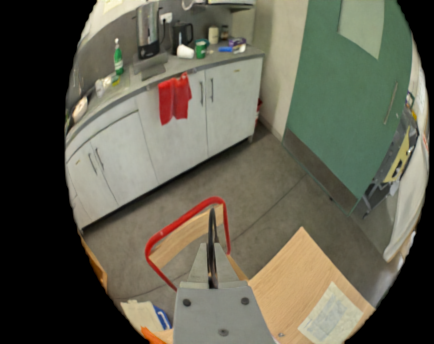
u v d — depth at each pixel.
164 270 0.984
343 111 1.271
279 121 2.061
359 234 1.303
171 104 1.029
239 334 0.062
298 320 0.363
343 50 1.104
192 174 1.649
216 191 1.560
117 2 0.755
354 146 1.249
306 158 1.780
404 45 0.553
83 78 0.759
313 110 1.547
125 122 0.905
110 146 0.866
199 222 0.564
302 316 0.372
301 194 1.632
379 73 0.880
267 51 1.891
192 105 1.255
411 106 1.878
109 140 0.845
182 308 0.075
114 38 0.922
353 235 1.304
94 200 0.841
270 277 0.477
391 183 1.777
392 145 1.083
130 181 1.109
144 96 0.943
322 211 1.506
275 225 1.392
